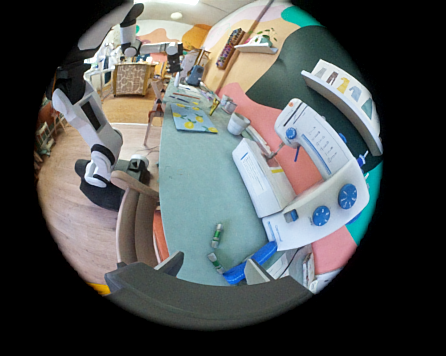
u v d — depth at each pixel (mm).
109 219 441
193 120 404
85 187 353
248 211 231
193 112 459
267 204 200
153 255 142
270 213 187
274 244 136
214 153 333
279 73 422
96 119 227
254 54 561
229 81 959
